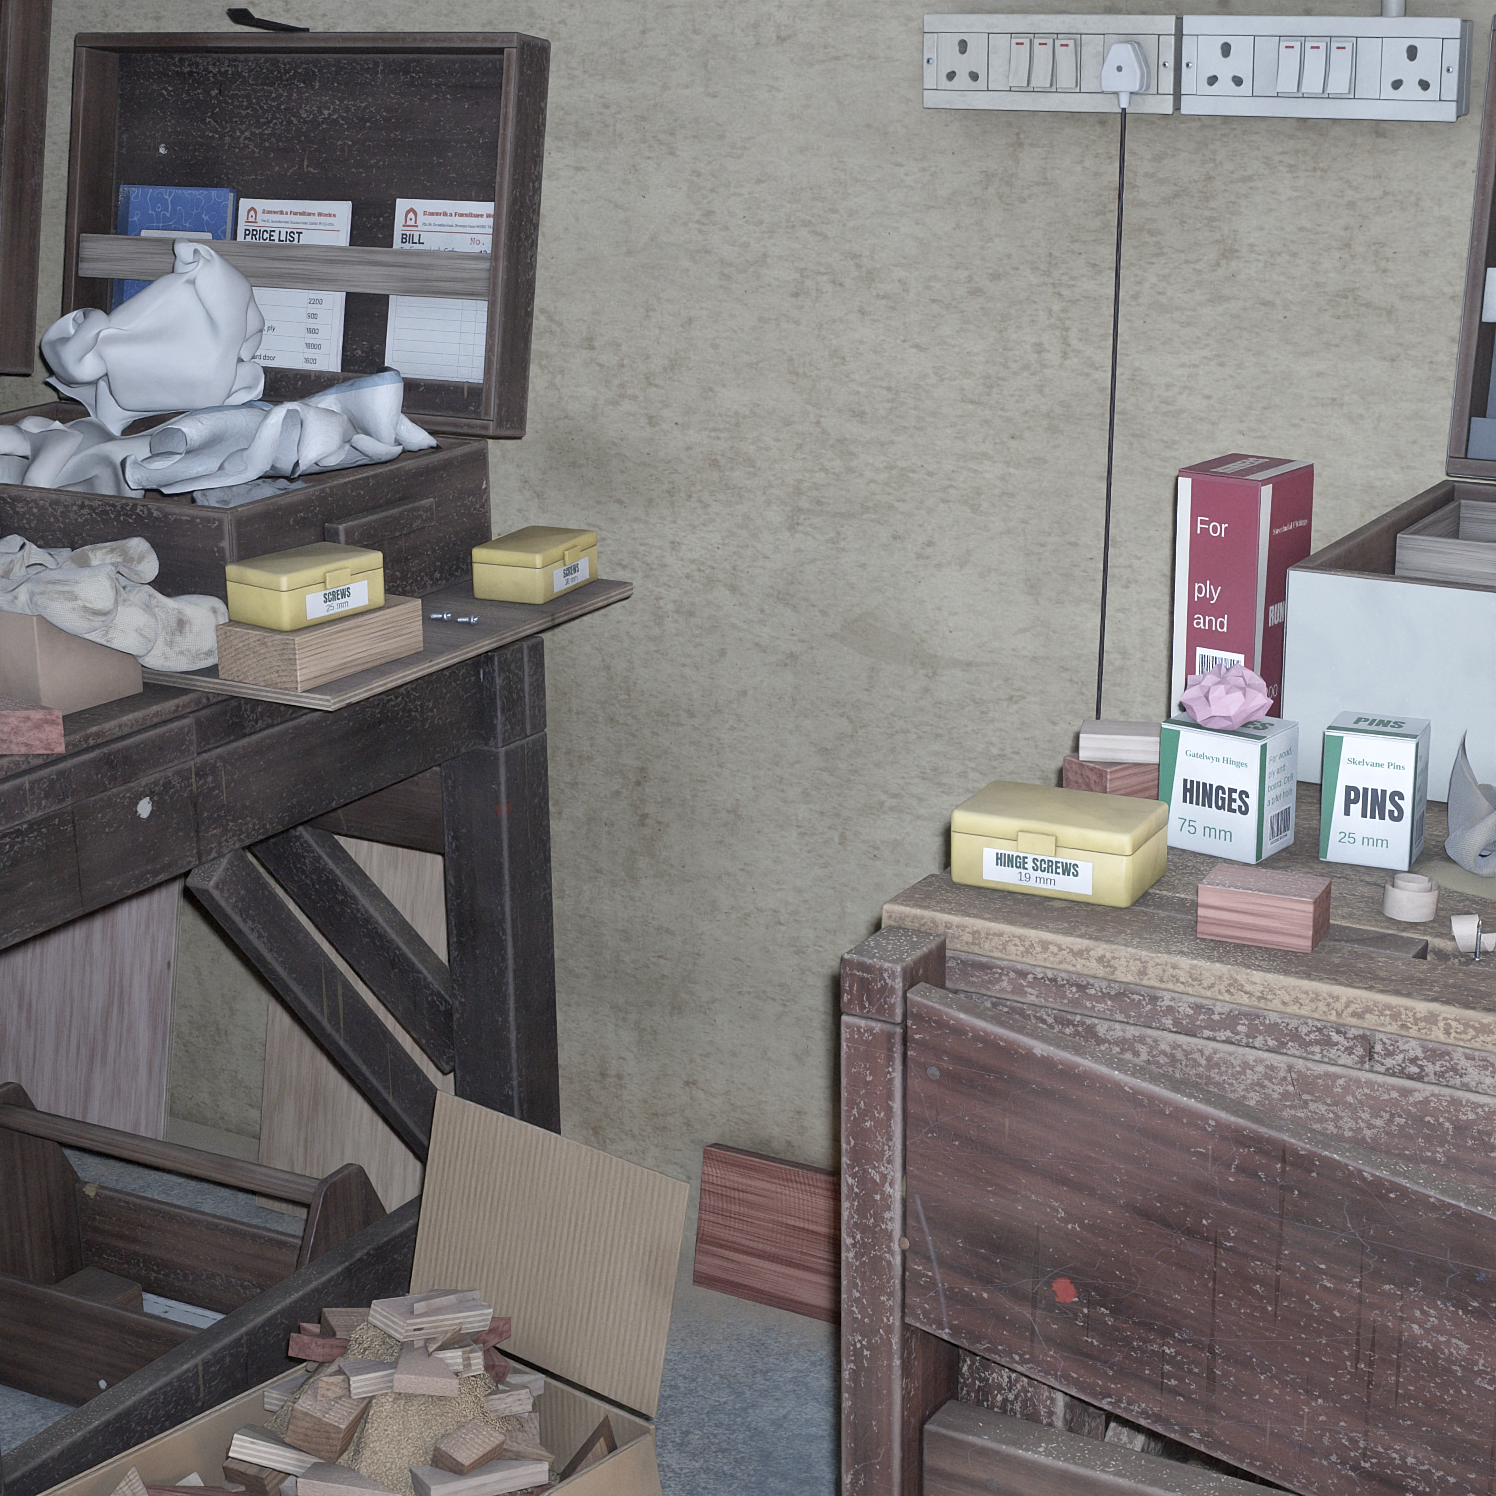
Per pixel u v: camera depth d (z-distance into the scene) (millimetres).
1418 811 1804
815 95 2628
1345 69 2300
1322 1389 1597
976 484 2644
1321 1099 1626
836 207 2647
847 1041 1709
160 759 2226
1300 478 2045
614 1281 2215
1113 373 2475
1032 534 2627
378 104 2698
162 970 3301
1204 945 1668
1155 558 2566
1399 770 1779
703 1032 2986
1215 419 2500
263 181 2776
